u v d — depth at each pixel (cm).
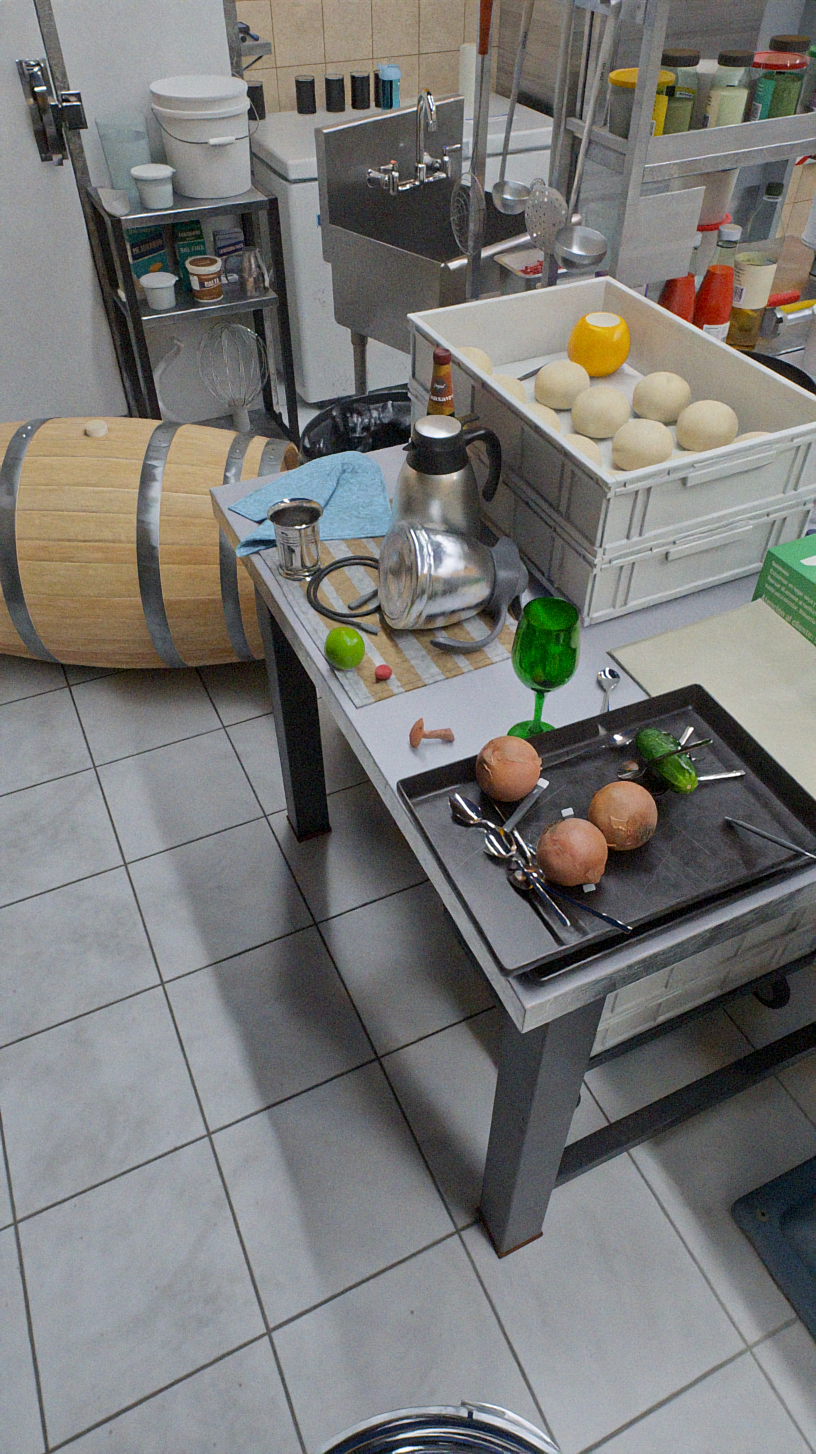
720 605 139.9
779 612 135.5
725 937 104.1
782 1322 153.4
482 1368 148.8
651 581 135.9
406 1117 176.5
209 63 281.9
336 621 136.6
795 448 130.9
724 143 166.8
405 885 213.7
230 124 270.1
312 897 211.4
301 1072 182.4
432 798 108.7
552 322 168.6
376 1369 148.7
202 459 226.3
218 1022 189.9
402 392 212.9
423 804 108.0
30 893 212.4
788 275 236.2
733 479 129.4
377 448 215.4
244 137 271.6
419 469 132.1
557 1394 146.5
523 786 103.9
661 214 170.6
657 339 160.2
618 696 125.7
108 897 211.5
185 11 271.9
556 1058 111.3
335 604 139.5
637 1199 166.3
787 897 104.3
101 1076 182.0
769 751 117.7
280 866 217.5
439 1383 147.4
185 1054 185.1
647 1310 154.4
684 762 103.7
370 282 257.4
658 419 151.6
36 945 202.7
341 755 243.0
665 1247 160.9
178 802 231.5
